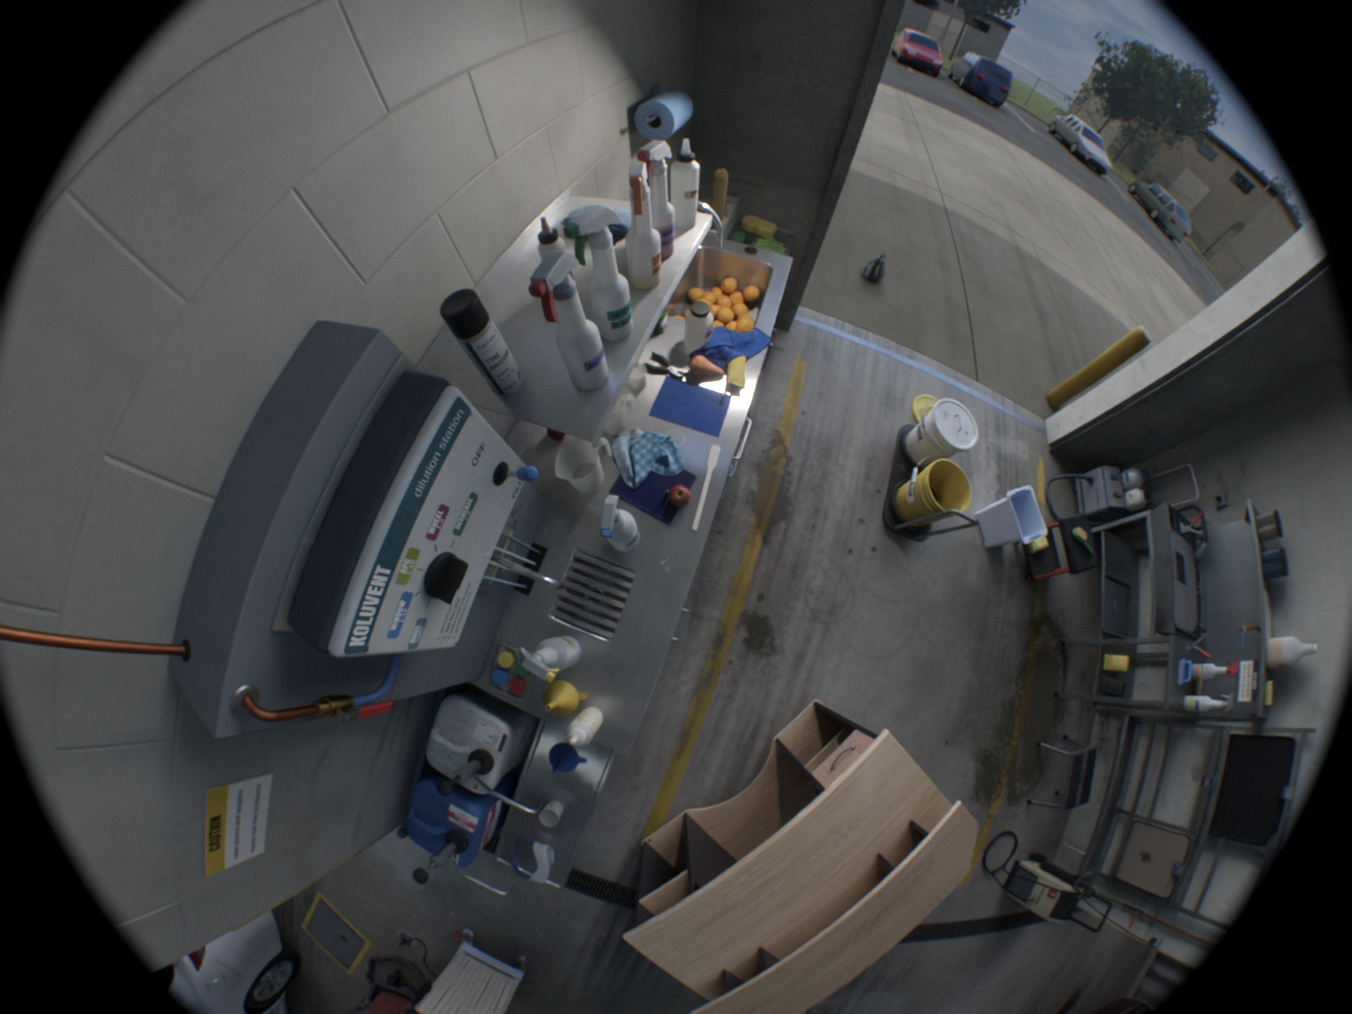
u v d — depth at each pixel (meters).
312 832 0.483
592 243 0.468
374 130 0.302
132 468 0.175
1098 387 1.694
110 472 0.147
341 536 0.346
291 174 0.236
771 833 1.445
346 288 0.408
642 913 0.934
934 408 1.702
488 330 0.490
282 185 0.234
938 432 1.670
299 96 0.177
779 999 0.605
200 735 0.264
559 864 0.919
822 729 1.609
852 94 0.948
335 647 0.315
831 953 0.666
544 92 0.538
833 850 0.900
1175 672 0.863
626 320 0.622
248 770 0.347
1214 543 0.970
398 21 0.203
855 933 0.688
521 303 0.698
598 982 1.163
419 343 0.609
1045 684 1.667
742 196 1.638
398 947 1.043
